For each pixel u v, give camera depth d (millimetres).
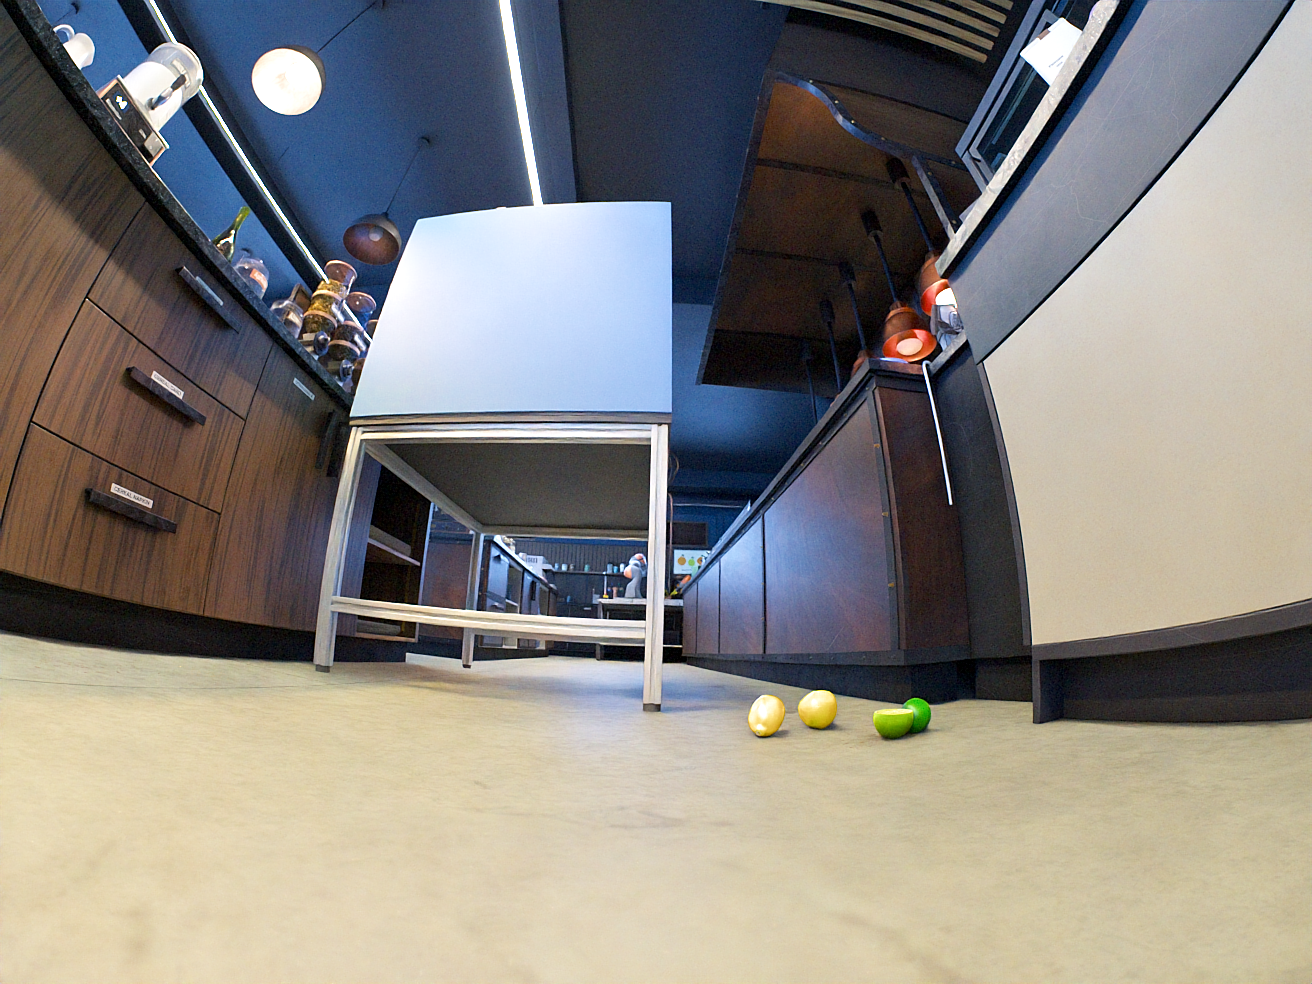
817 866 249
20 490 396
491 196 3034
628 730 829
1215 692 290
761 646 2264
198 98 1713
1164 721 360
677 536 9030
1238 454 259
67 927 54
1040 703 569
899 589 1056
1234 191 193
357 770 392
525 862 258
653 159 2743
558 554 8898
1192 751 239
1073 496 534
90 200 425
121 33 943
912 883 203
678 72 2113
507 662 3526
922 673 1034
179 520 803
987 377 741
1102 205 401
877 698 1184
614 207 1593
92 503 561
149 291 638
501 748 600
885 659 1077
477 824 314
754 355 3615
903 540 1074
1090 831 192
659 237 1535
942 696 1015
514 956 153
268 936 118
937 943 138
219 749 330
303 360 1209
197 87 661
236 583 997
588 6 1722
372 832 260
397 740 554
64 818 113
